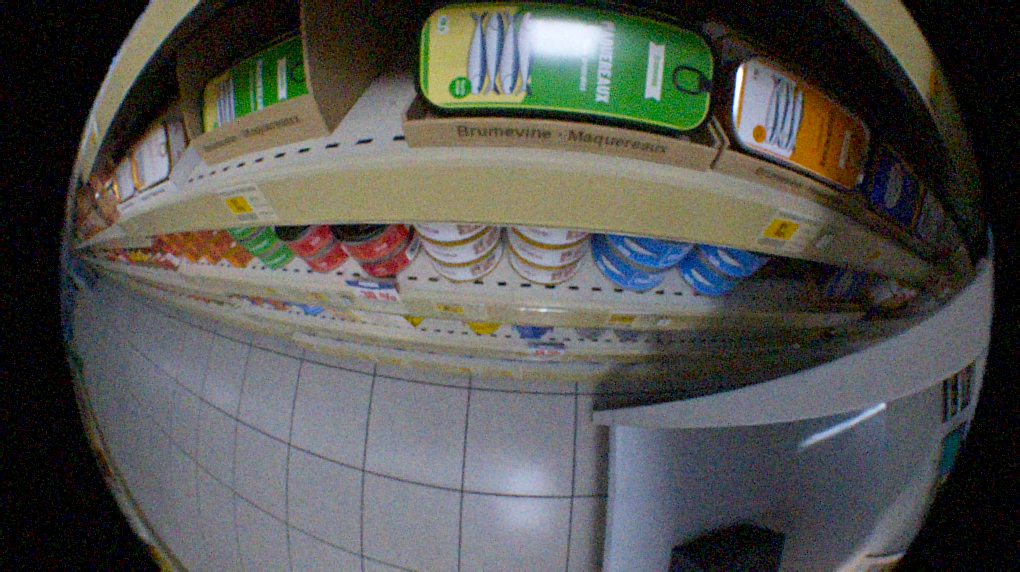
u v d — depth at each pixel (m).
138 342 0.671
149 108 0.274
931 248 0.137
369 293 0.298
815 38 0.256
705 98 0.117
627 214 0.159
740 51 0.119
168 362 0.680
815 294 0.300
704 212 0.150
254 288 0.317
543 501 0.651
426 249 0.276
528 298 0.303
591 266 0.323
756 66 0.102
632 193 0.146
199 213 0.153
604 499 0.651
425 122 0.126
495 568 0.550
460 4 0.098
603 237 0.284
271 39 0.122
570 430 0.743
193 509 0.401
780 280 0.325
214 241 0.247
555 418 0.758
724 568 0.283
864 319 0.358
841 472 0.418
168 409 0.580
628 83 0.118
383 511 0.605
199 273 0.299
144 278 0.447
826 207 0.142
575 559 0.566
